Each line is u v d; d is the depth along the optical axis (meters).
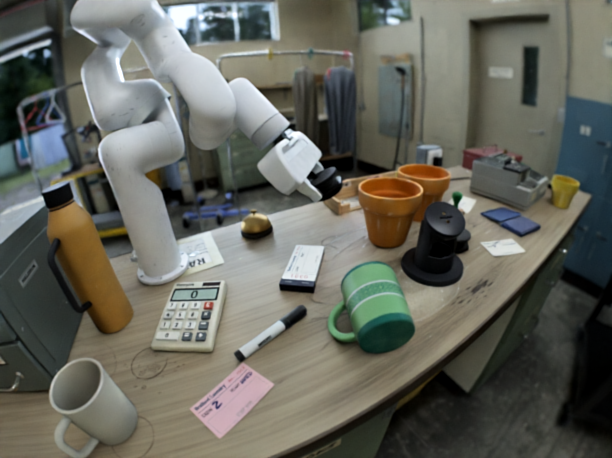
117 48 0.429
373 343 0.329
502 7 1.627
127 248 2.477
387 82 3.209
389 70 3.105
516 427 0.777
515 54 1.827
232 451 0.228
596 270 1.248
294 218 0.761
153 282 0.502
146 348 0.360
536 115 1.863
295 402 0.289
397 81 3.053
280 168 0.420
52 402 0.169
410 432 0.897
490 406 0.913
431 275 0.472
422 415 0.960
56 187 0.291
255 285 0.506
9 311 0.213
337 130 2.352
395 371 0.317
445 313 0.399
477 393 0.994
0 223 0.295
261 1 3.381
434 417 0.938
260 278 0.525
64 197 0.300
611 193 1.089
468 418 0.892
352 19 3.434
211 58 3.333
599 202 1.180
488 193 0.798
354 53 3.649
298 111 2.145
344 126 2.188
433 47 2.473
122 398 0.235
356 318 0.342
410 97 2.960
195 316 0.399
